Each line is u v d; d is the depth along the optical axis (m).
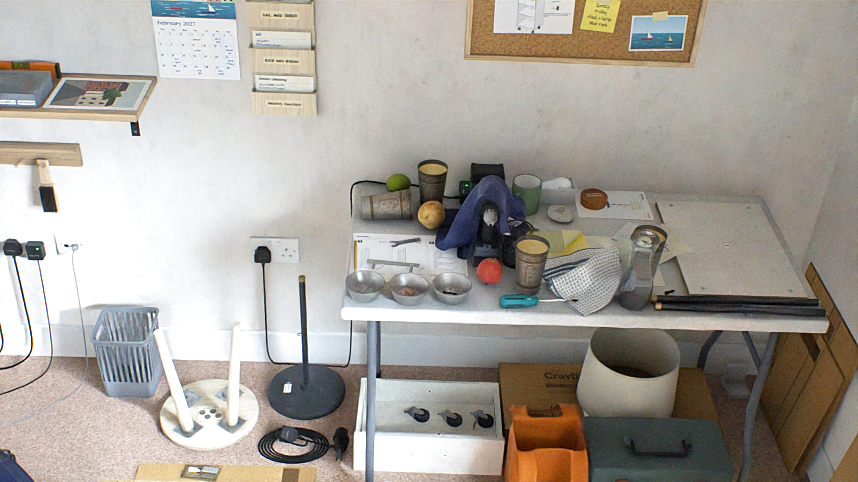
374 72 2.703
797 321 2.414
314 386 3.151
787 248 2.675
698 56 2.685
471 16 2.599
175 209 2.951
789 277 2.535
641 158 2.866
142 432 2.992
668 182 2.914
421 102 2.756
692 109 2.777
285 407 3.071
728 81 2.728
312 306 3.168
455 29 2.634
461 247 2.606
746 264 2.575
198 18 2.602
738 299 2.447
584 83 2.728
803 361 2.969
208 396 3.101
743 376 3.261
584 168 2.883
